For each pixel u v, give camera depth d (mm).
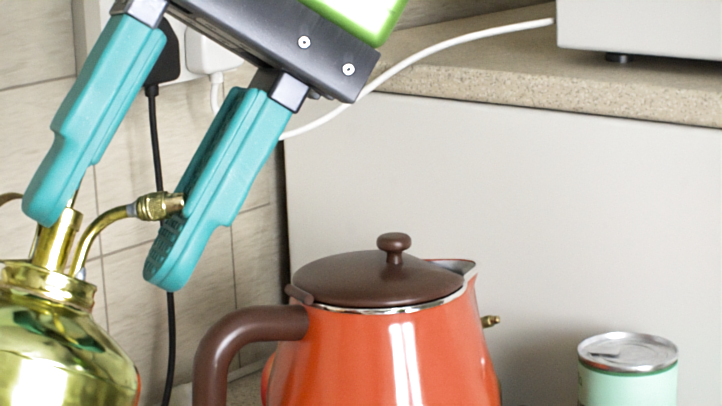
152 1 444
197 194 459
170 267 459
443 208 1162
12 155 1044
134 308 1164
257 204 1267
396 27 1407
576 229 1081
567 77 1062
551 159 1082
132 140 1138
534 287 1119
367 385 884
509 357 1151
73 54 1077
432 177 1162
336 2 456
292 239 1282
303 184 1258
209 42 1109
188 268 460
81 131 442
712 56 1042
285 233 1316
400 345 886
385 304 884
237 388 1248
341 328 891
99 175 1115
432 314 895
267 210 1279
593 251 1076
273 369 944
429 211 1172
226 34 458
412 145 1168
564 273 1098
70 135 441
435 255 1178
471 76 1114
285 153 1265
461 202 1148
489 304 1152
